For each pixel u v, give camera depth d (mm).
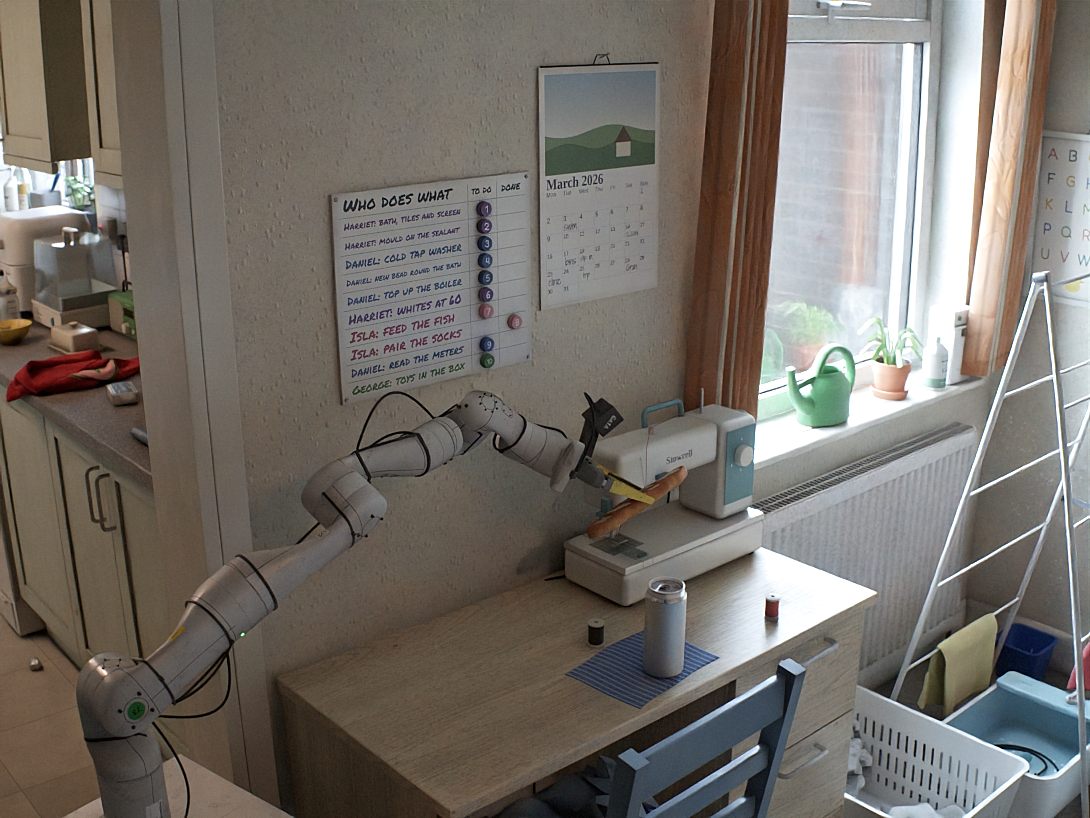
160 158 1711
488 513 2266
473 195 2067
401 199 1974
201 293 1772
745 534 2414
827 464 2959
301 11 1785
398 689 1974
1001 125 3004
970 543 3562
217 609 1638
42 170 3422
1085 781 2507
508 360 2203
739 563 2418
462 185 2047
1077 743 2971
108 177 3039
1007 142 3007
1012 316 3234
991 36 3041
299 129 1832
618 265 2332
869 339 3126
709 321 2432
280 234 1853
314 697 1949
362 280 1961
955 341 3163
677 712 2212
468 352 2138
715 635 2138
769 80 2308
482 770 1756
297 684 1987
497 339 2175
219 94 1732
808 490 2816
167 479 1931
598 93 2200
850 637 2300
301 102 1823
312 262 1901
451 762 1776
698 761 1679
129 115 1768
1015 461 3404
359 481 1779
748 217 2388
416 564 2180
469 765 1768
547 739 1833
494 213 2106
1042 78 3009
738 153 2300
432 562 2203
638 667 2035
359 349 1988
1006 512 3459
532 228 2179
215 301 1790
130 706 1555
